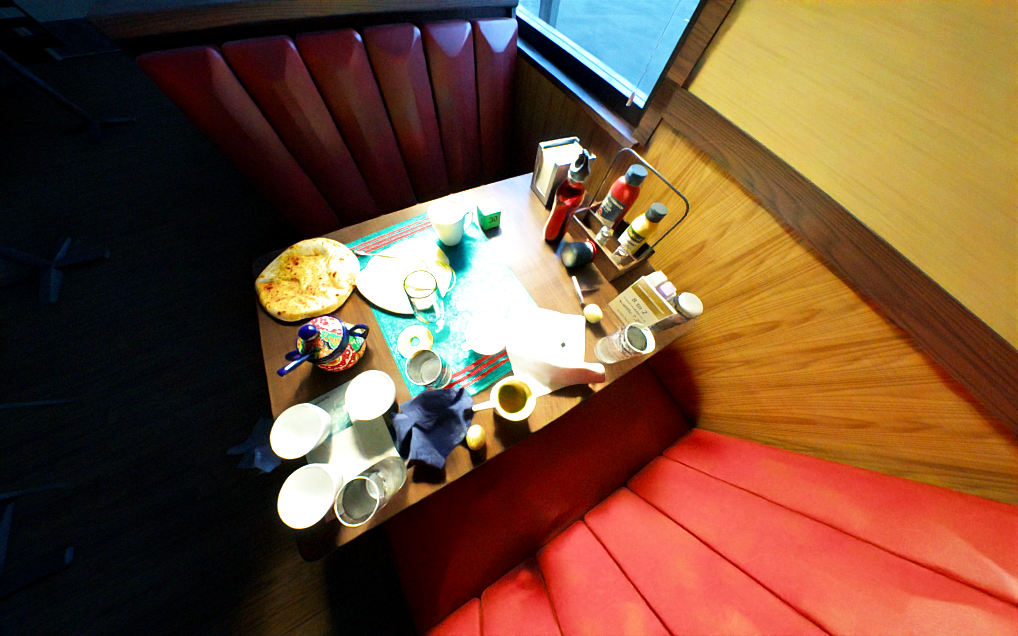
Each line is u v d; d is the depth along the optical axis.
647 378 0.843
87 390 1.012
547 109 0.804
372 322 0.526
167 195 1.510
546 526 0.638
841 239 0.346
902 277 0.307
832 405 0.440
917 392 0.336
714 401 0.695
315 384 0.463
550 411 0.486
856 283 0.350
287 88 0.576
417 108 0.754
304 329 0.373
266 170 0.687
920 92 0.246
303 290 0.529
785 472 0.464
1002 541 0.250
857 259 0.339
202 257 1.347
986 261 0.251
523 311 0.560
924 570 0.267
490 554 0.600
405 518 0.617
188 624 0.760
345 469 0.411
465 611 0.524
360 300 0.544
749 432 0.627
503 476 0.674
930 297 0.292
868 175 0.303
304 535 0.368
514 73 0.811
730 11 0.348
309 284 0.534
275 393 0.449
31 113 1.738
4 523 0.786
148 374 1.068
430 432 0.448
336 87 0.622
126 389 1.033
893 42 0.247
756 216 0.435
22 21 1.391
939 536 0.279
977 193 0.240
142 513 0.866
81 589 0.761
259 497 0.933
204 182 1.584
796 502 0.413
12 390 0.977
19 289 1.162
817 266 0.387
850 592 0.278
